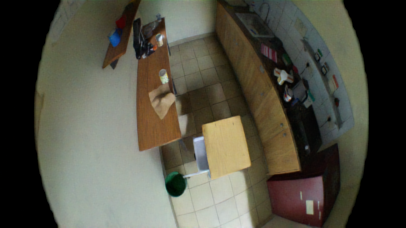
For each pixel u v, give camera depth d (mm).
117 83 737
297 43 937
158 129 971
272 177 1392
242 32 1353
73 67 238
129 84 975
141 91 1095
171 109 1028
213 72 2089
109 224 294
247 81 1614
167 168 1582
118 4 660
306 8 550
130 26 635
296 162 837
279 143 1122
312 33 630
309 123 798
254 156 1621
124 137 739
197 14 1901
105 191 373
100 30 451
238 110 1855
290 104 934
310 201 537
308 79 924
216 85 2000
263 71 1171
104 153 461
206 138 1136
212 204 1423
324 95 696
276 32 1251
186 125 1783
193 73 2083
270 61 1102
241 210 1373
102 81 527
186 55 2233
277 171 1198
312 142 735
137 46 952
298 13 710
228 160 1068
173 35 2135
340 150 444
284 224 876
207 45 2327
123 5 780
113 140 584
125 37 589
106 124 535
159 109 1012
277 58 1129
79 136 279
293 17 822
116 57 535
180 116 1828
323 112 747
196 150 1204
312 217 448
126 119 825
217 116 1825
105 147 483
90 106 393
